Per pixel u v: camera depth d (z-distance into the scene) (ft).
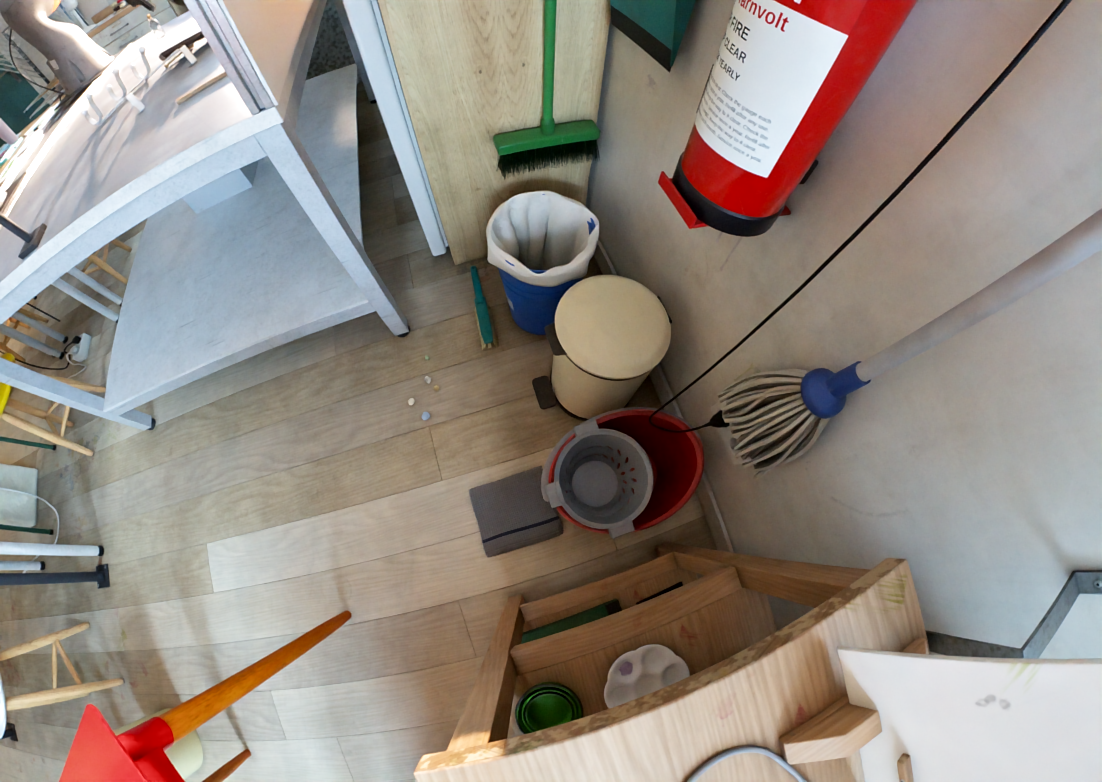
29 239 1.100
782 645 0.778
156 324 2.993
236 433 3.409
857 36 0.543
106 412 2.716
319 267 3.142
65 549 2.366
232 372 3.639
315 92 4.332
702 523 3.169
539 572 3.047
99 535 2.935
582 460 2.812
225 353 2.863
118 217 1.341
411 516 3.189
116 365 2.842
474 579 3.022
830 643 0.766
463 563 3.065
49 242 1.144
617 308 2.402
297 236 3.286
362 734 2.511
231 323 2.966
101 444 3.315
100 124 1.577
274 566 2.990
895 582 0.807
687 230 2.275
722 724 0.714
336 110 4.084
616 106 2.471
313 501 3.208
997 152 0.528
